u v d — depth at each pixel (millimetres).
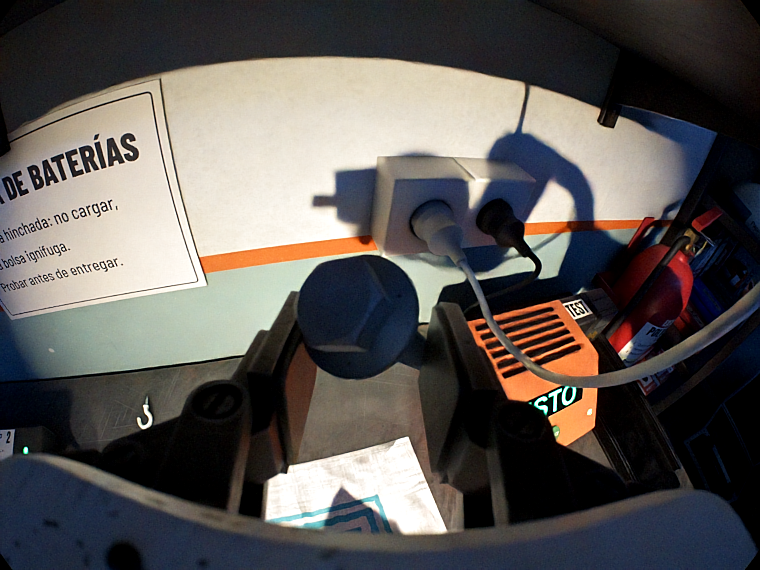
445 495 316
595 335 458
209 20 151
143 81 162
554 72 251
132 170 203
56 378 324
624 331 541
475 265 435
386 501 306
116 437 294
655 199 472
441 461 68
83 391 320
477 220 310
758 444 843
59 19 91
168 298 310
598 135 325
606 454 347
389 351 65
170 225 252
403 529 285
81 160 175
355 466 331
